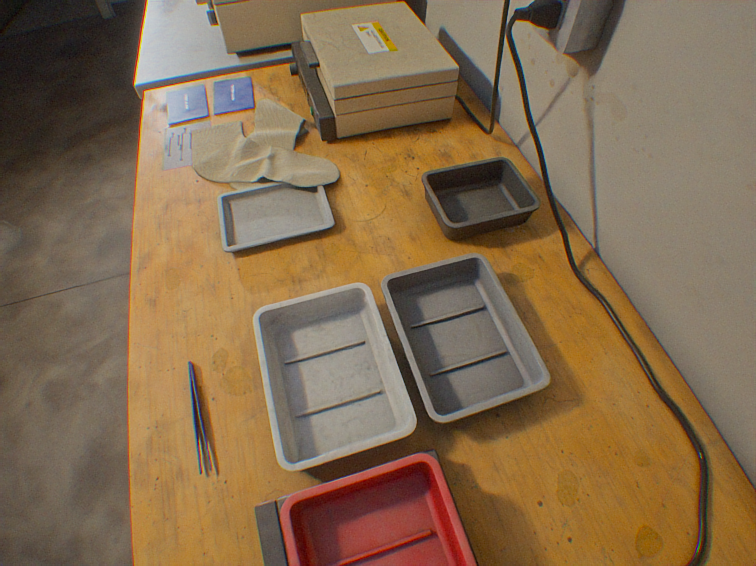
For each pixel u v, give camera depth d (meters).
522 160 0.647
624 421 0.420
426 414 0.422
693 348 0.428
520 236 0.559
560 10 0.421
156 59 0.814
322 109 0.629
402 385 0.404
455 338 0.468
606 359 0.459
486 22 0.654
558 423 0.418
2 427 1.231
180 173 0.617
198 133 0.666
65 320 1.465
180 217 0.566
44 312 1.481
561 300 0.503
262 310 0.448
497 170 0.601
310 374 0.441
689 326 0.428
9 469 1.160
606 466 0.394
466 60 0.753
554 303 0.500
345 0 0.784
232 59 0.810
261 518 0.342
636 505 0.373
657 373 0.450
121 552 1.059
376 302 0.496
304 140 0.664
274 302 0.493
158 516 0.360
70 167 1.942
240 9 0.737
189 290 0.500
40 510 1.102
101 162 1.962
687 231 0.403
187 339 0.463
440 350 0.460
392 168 0.629
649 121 0.413
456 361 0.453
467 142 0.669
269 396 0.395
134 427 0.405
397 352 0.460
